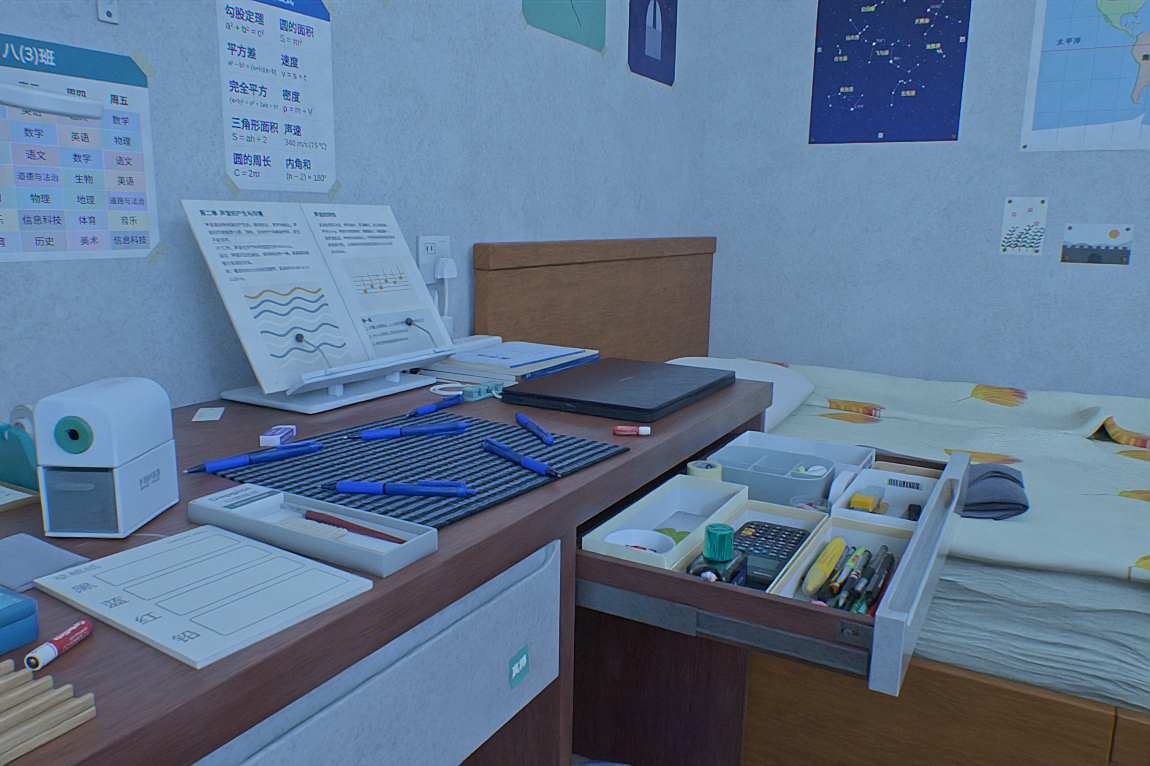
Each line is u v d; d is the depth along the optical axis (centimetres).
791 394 193.0
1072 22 210.4
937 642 132.5
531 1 171.5
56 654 47.8
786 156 249.4
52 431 63.8
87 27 96.0
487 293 160.3
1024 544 125.9
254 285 106.0
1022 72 217.3
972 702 128.8
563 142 188.5
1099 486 151.5
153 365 107.6
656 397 112.1
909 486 110.5
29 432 76.8
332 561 62.0
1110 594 120.6
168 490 72.0
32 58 91.2
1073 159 214.9
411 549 62.0
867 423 196.5
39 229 93.7
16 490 75.6
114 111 99.6
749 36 249.1
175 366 110.4
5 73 89.1
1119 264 213.6
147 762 42.7
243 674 47.4
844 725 139.3
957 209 229.6
